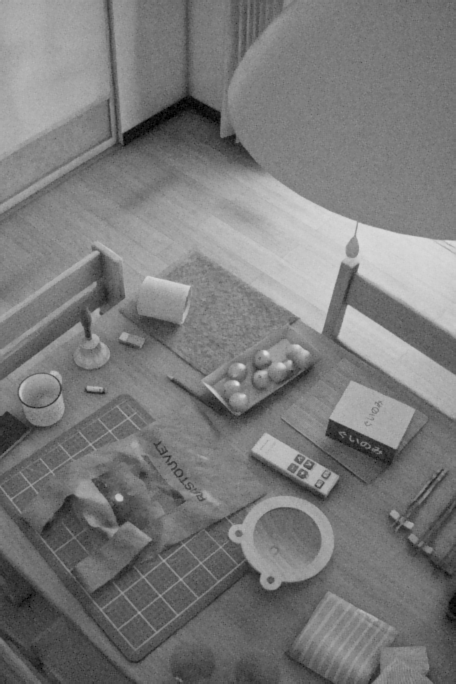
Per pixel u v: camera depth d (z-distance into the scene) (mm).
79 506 1550
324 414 1723
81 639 1685
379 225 661
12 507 1559
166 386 1761
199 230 3165
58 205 3238
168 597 1456
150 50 3279
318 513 1512
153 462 1633
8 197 3187
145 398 1739
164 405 1729
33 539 1518
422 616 1447
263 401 1744
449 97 622
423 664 1385
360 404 1661
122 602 1446
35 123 3053
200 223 3191
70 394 1739
